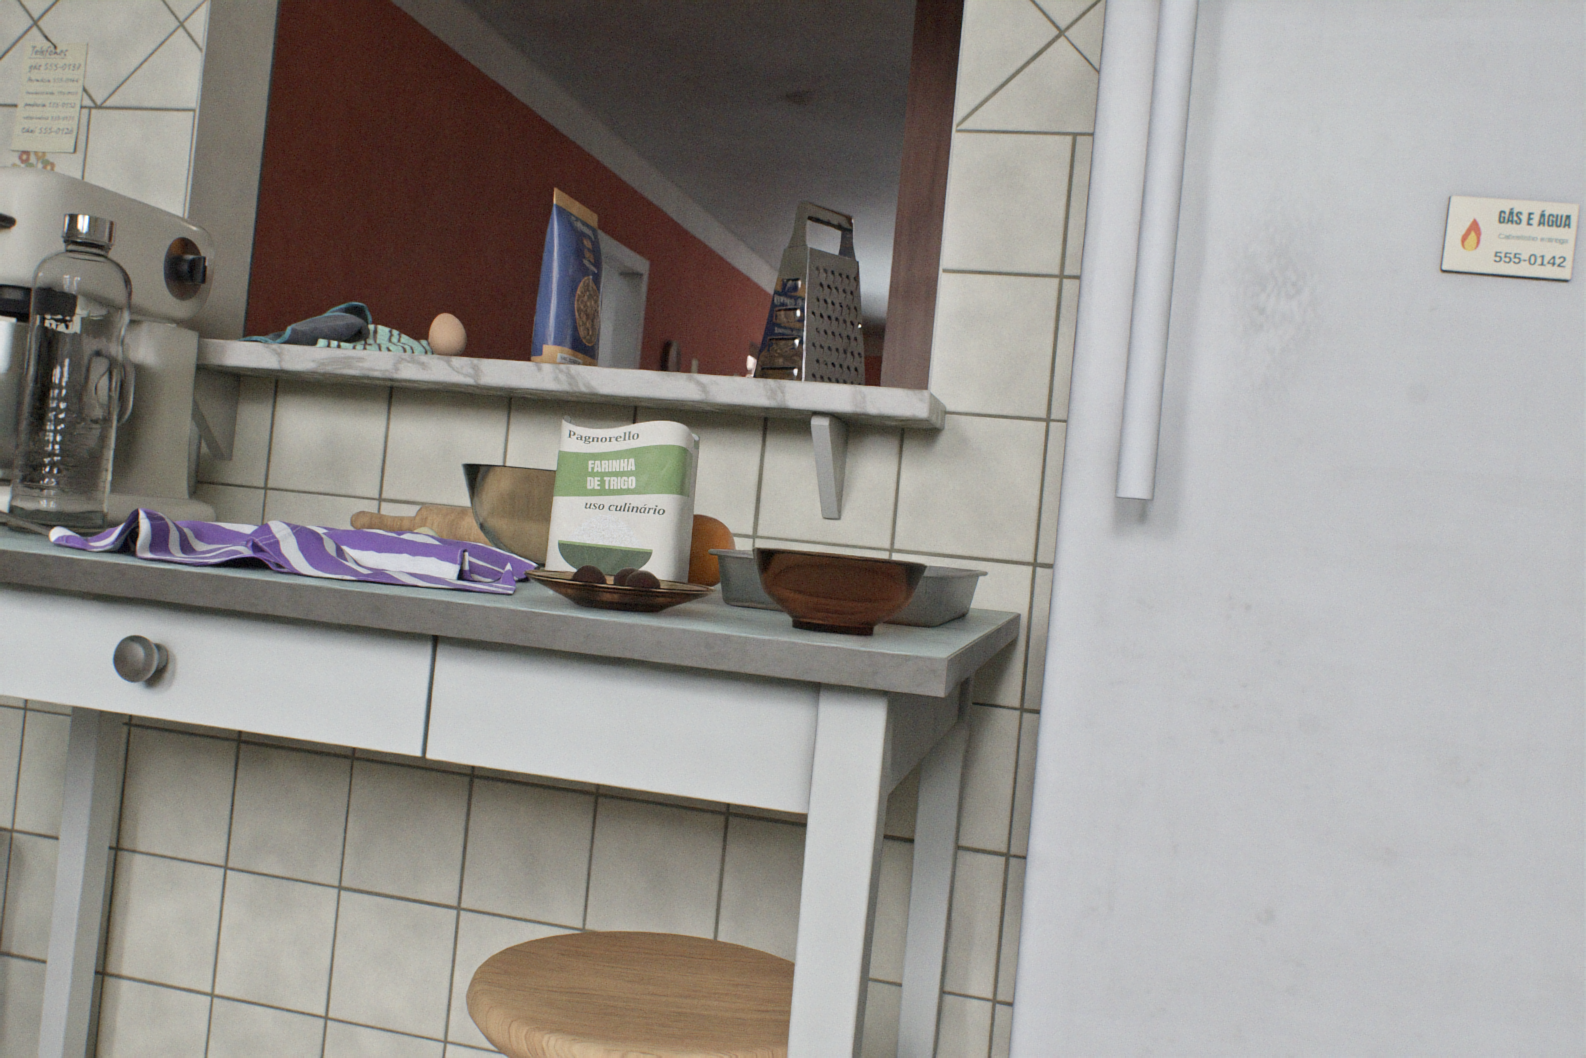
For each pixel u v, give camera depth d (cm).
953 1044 157.6
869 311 1224.7
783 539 164.9
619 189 730.5
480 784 172.4
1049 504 157.7
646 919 166.7
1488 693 82.8
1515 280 83.5
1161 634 87.3
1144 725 87.3
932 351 161.8
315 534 107.2
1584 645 81.7
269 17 199.3
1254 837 85.5
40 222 136.0
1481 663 83.0
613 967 116.0
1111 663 88.0
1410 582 84.1
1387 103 85.6
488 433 174.2
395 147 509.4
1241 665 86.1
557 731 97.2
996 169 160.8
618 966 116.4
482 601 95.5
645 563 114.8
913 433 161.7
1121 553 88.1
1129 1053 86.7
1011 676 157.9
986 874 157.6
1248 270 87.1
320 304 471.4
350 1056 174.9
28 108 192.2
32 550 102.8
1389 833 83.8
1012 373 159.4
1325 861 84.5
